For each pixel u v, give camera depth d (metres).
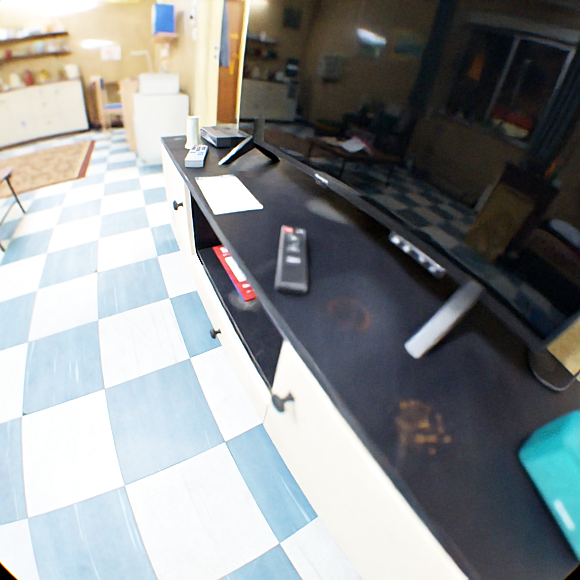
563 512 0.124
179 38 1.744
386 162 0.352
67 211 1.278
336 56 0.350
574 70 0.119
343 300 0.341
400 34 0.249
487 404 0.243
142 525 0.400
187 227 0.735
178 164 0.649
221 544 0.410
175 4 1.647
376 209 0.399
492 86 0.192
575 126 0.140
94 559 0.308
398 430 0.214
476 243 0.272
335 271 0.386
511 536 0.131
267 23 0.459
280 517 0.478
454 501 0.163
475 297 0.279
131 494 0.445
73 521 0.352
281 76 0.488
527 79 0.159
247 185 0.587
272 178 0.649
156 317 0.856
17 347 0.618
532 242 0.212
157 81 1.634
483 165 0.236
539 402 0.247
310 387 0.282
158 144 1.949
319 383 0.259
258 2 0.454
